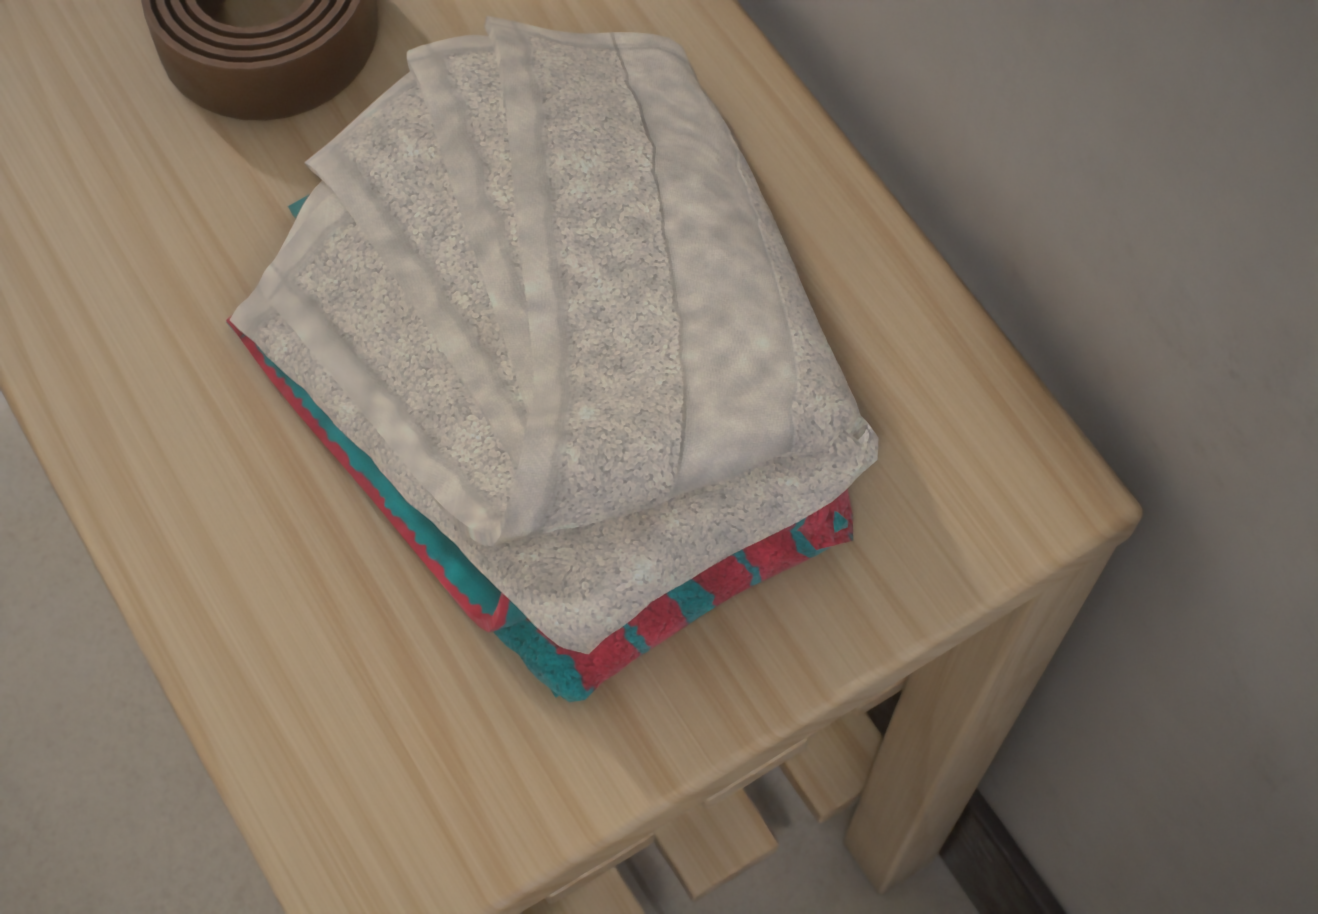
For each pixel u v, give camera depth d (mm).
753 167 666
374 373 593
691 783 575
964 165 633
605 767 577
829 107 704
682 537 548
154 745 1054
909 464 619
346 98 678
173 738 1056
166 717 1061
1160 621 673
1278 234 497
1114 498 614
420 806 571
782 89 680
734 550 560
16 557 1100
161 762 1050
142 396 628
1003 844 932
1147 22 502
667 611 579
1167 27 495
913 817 886
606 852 575
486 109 610
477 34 690
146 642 593
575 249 582
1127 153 542
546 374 564
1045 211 601
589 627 543
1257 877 706
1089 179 568
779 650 592
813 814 958
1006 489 616
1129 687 724
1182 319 560
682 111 627
